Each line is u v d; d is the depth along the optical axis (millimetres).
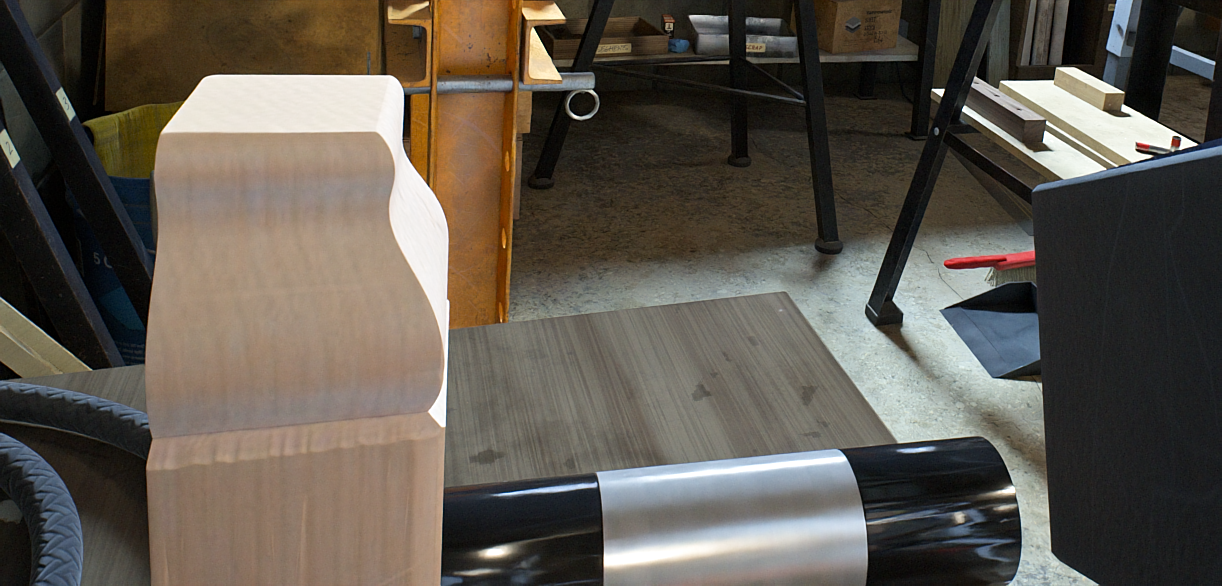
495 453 226
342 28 1692
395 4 1007
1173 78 3745
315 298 105
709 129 2715
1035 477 1449
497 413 240
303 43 1673
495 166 1087
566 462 226
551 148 2216
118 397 232
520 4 1014
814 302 1871
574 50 2430
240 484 104
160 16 1600
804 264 2014
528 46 1009
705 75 3050
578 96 2184
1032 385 1677
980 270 2066
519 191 2068
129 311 1343
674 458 231
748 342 281
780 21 2802
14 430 218
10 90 1287
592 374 259
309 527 107
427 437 109
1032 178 2601
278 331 103
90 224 1182
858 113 2974
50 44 1445
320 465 106
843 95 3131
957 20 3135
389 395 108
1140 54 1852
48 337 913
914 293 1943
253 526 105
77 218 1344
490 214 1098
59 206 1496
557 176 2312
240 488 104
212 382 101
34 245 1035
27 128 1352
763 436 241
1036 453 1503
